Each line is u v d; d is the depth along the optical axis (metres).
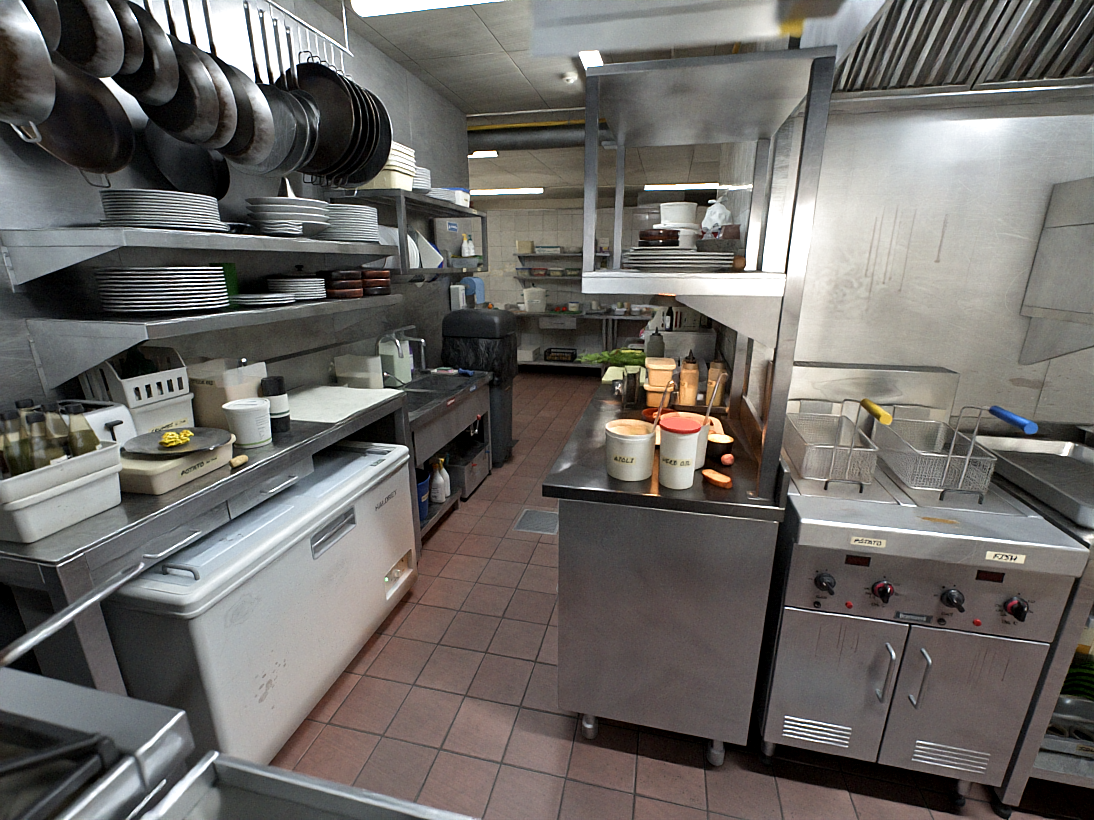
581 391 5.928
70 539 1.048
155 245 1.281
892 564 1.196
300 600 1.520
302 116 1.813
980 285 1.580
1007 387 1.642
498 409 3.538
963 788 1.378
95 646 1.053
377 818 0.572
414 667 1.871
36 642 0.593
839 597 1.249
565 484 1.316
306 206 1.914
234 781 0.615
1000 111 1.451
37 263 1.297
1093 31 1.227
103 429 1.300
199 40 1.792
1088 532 1.145
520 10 2.408
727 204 2.963
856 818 1.366
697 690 1.395
